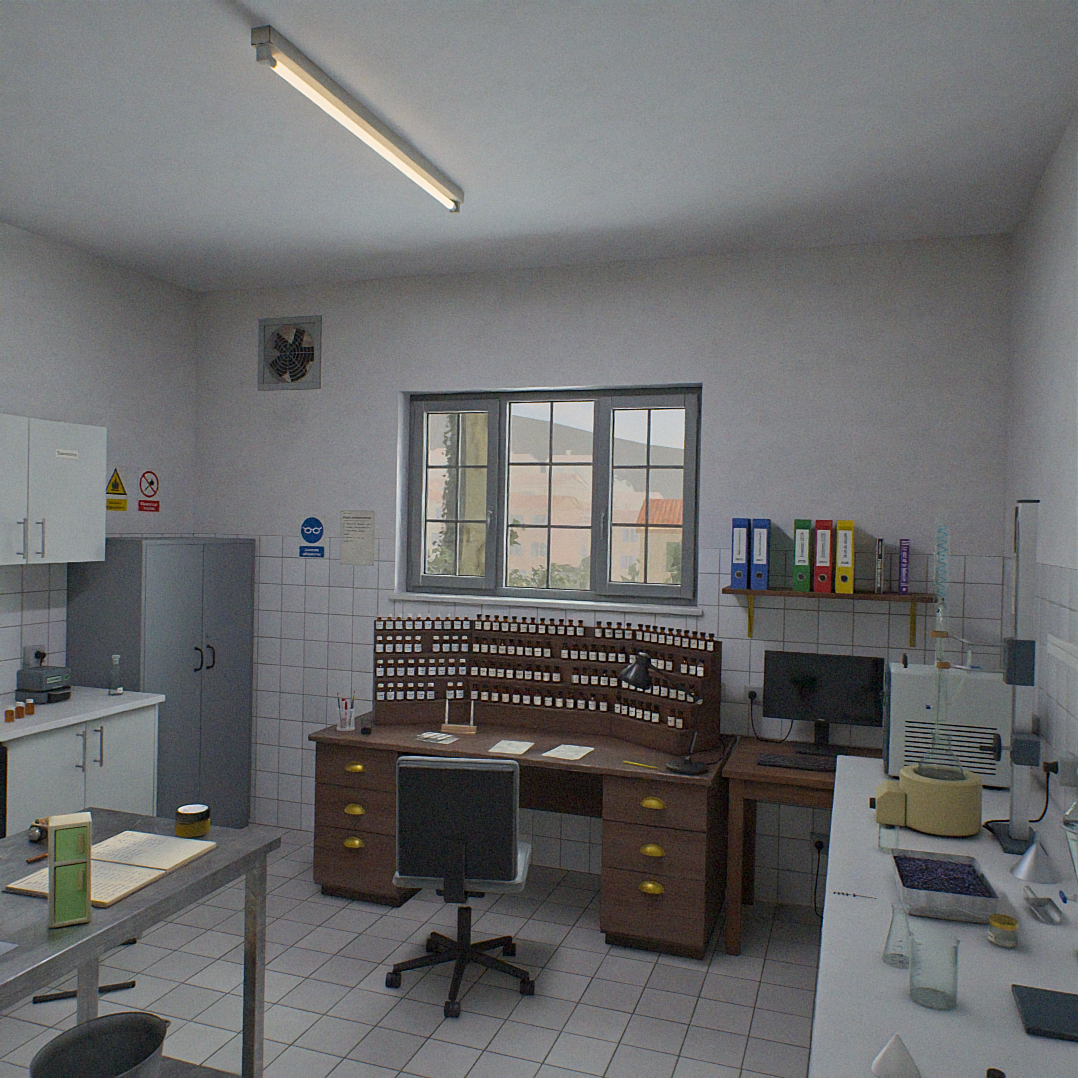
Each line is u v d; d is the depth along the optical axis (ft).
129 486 15.893
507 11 7.612
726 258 14.191
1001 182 11.087
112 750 13.055
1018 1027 5.026
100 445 13.984
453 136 10.105
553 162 10.771
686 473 14.744
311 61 8.495
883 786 8.597
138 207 12.662
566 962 11.893
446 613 15.755
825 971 5.616
